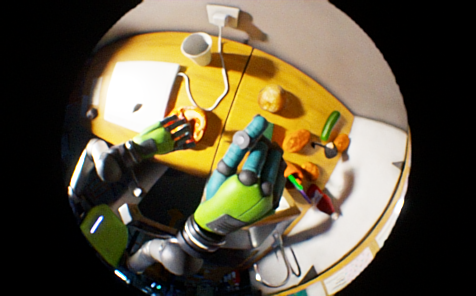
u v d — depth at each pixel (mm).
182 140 271
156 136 223
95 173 1316
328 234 381
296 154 453
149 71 290
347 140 392
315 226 484
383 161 224
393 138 171
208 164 438
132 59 270
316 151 457
